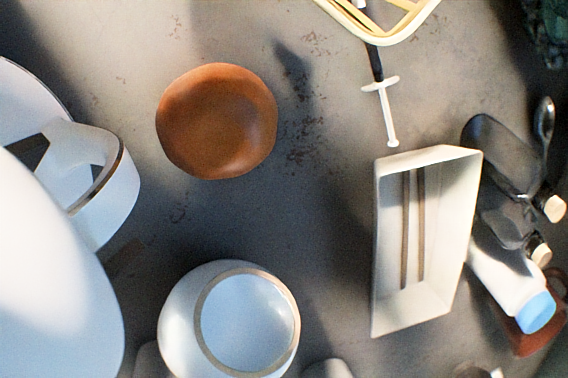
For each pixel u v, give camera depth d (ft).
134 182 0.428
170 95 0.629
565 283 1.083
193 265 1.020
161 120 0.642
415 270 1.141
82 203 0.356
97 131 0.481
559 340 1.876
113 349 0.244
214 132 0.627
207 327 0.773
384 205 0.967
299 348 1.315
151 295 1.071
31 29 0.615
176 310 0.811
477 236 1.033
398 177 0.918
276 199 0.924
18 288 0.184
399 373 1.569
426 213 1.002
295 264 1.061
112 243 0.947
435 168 0.913
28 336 0.180
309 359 1.369
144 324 1.143
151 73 0.710
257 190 0.903
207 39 0.683
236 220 0.948
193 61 0.706
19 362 0.170
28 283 0.191
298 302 1.160
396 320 1.142
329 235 1.013
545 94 0.800
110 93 0.723
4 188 0.207
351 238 1.029
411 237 1.050
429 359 1.543
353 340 1.334
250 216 0.946
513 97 0.804
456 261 1.001
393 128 0.839
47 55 0.653
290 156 0.858
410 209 0.986
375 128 0.835
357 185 0.926
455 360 1.611
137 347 1.210
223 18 0.661
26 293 0.187
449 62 0.743
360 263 1.093
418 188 0.931
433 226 1.035
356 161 0.884
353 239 1.032
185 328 0.783
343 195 0.939
